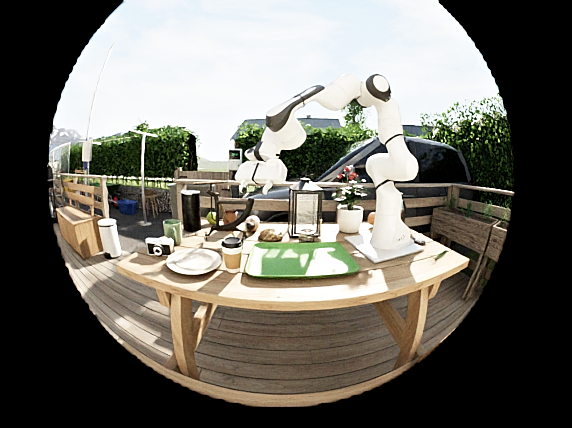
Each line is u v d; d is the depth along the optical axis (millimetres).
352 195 905
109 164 4096
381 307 714
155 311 934
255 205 1652
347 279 498
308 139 4147
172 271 486
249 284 481
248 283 486
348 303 405
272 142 704
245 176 684
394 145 648
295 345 834
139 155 3939
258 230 975
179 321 403
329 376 534
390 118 657
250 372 582
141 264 475
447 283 1087
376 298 404
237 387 432
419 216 1645
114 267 1280
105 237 1406
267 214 1844
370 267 554
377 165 723
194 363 364
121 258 1513
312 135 4172
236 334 910
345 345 787
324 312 1162
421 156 1868
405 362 272
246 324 1024
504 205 1060
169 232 669
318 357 710
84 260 1062
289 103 628
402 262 547
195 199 887
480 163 1801
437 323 648
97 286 826
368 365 545
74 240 1055
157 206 3857
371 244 716
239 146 3884
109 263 1306
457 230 1114
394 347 628
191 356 372
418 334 342
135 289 1096
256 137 4103
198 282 457
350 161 1852
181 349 348
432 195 1782
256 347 807
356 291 430
